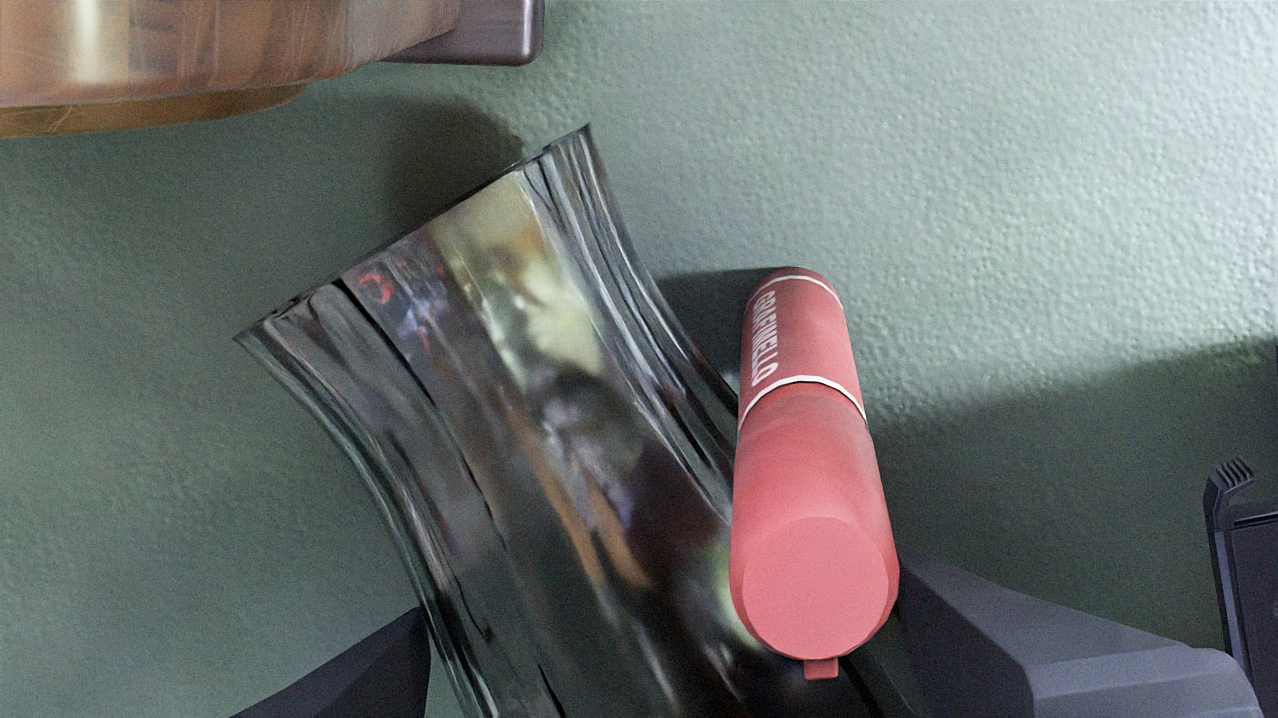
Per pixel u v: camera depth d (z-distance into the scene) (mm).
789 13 323
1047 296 330
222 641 321
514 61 304
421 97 318
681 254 324
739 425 248
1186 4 329
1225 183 332
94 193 314
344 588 322
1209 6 330
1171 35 330
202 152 315
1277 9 331
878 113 326
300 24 211
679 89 322
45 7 181
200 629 320
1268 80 332
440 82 318
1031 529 333
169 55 192
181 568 319
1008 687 221
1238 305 334
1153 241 332
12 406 315
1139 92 330
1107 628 226
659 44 321
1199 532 336
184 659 320
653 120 322
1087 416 332
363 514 322
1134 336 332
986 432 331
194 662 320
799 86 324
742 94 323
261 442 319
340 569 322
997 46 327
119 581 318
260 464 319
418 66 318
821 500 198
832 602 196
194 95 215
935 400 330
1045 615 235
